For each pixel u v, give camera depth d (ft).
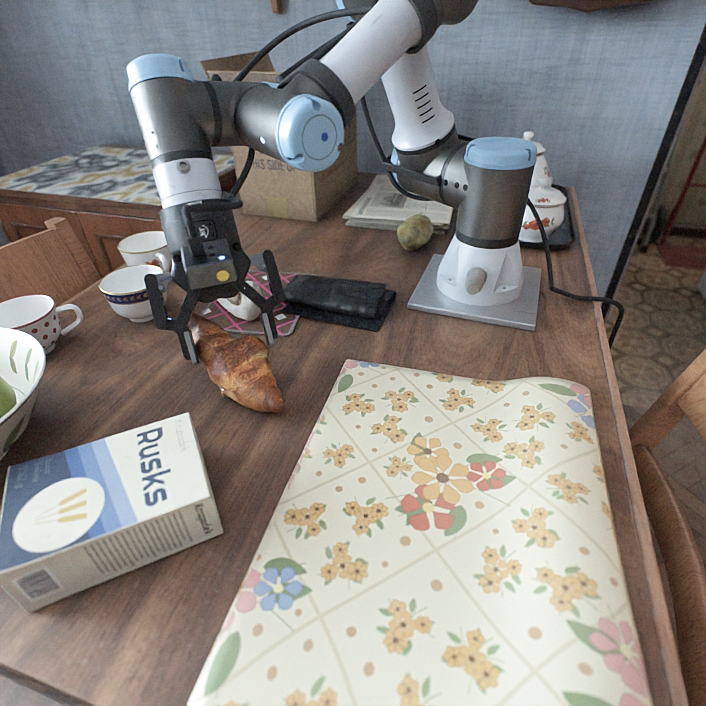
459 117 3.675
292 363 1.899
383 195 3.343
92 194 3.393
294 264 2.629
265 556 1.221
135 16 3.978
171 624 1.102
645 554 1.216
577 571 1.111
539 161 3.000
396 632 1.063
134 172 3.834
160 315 1.565
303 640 1.056
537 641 1.005
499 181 1.869
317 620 1.090
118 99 4.489
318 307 2.182
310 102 1.285
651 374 5.526
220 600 1.144
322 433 1.568
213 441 1.565
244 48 3.861
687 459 4.500
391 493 1.369
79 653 1.056
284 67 3.853
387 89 1.933
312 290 2.223
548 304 2.224
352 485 1.395
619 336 6.161
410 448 1.506
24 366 1.637
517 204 1.942
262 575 1.180
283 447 1.537
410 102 1.926
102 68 4.351
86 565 1.120
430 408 1.653
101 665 1.036
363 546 1.237
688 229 8.589
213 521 1.241
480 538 1.243
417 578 1.164
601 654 0.968
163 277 1.573
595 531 1.201
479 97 3.551
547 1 2.833
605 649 0.977
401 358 1.910
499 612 1.083
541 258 2.622
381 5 1.399
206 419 1.650
